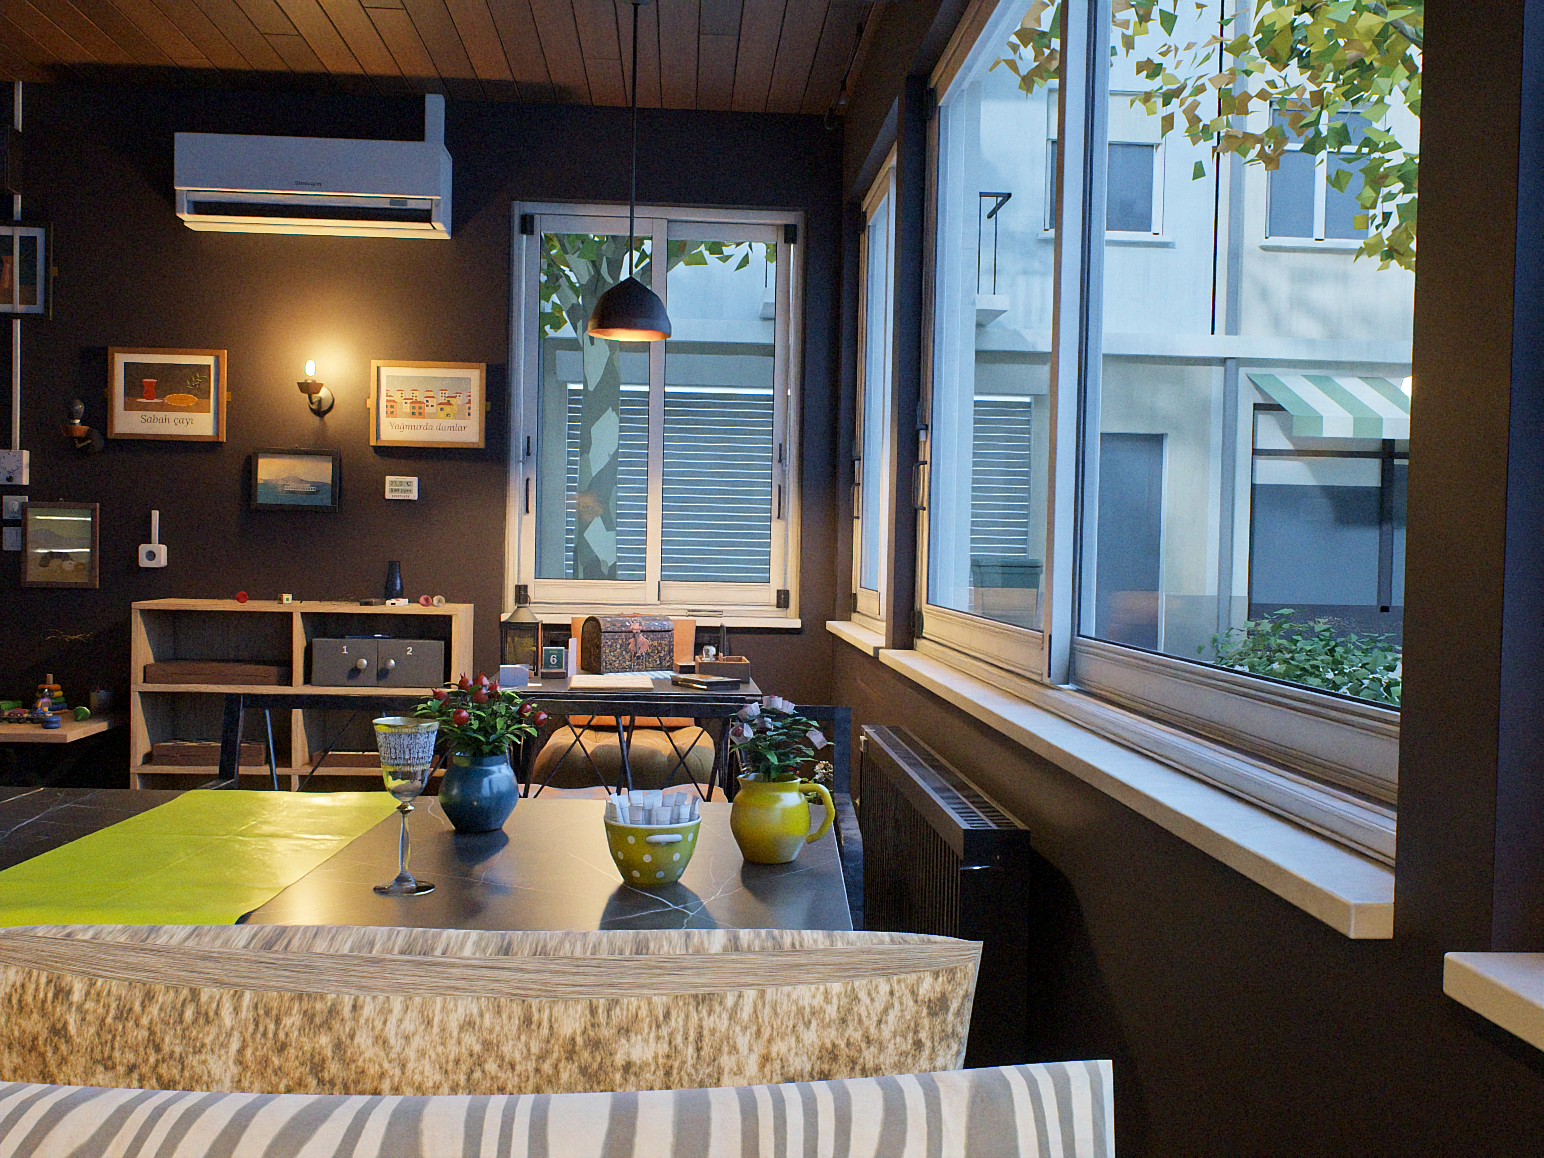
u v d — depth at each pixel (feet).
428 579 16.793
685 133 16.833
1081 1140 1.747
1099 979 6.167
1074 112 7.839
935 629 11.489
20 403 16.443
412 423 16.693
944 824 7.462
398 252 16.663
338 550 16.717
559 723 16.938
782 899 5.220
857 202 16.645
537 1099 1.747
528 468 17.045
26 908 4.776
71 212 16.418
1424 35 3.593
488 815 6.253
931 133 12.078
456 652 15.709
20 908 4.777
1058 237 7.925
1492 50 3.287
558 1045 2.264
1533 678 3.212
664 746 15.488
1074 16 7.824
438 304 16.709
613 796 5.517
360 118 16.592
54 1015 2.250
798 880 5.521
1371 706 4.544
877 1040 2.327
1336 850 4.293
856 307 16.691
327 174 15.917
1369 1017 3.777
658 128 16.811
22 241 16.357
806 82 15.752
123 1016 2.246
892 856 9.241
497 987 2.322
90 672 16.579
